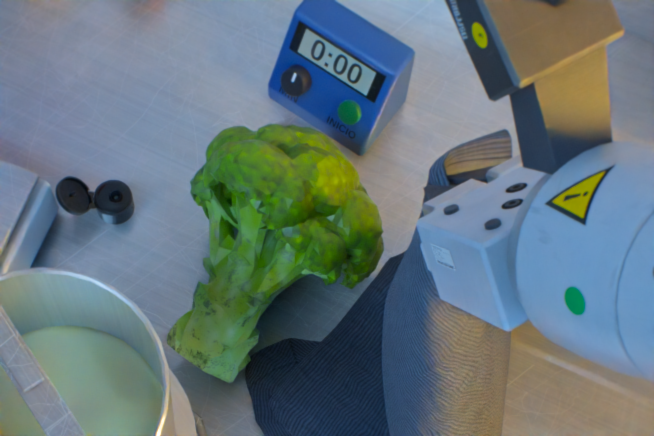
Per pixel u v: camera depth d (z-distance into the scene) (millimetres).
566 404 1089
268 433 828
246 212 778
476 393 677
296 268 784
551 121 403
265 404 832
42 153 909
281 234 761
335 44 860
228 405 849
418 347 627
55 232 889
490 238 427
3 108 920
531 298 412
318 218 770
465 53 933
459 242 439
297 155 762
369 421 825
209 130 914
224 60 932
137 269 880
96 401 680
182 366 858
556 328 407
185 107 920
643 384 1068
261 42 937
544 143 409
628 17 919
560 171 410
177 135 913
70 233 889
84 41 937
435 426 683
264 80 927
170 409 629
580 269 383
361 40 857
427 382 649
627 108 917
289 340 860
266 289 793
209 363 803
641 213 369
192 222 891
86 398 680
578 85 401
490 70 400
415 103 920
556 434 1080
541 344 1090
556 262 393
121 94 923
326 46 864
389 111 891
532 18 391
